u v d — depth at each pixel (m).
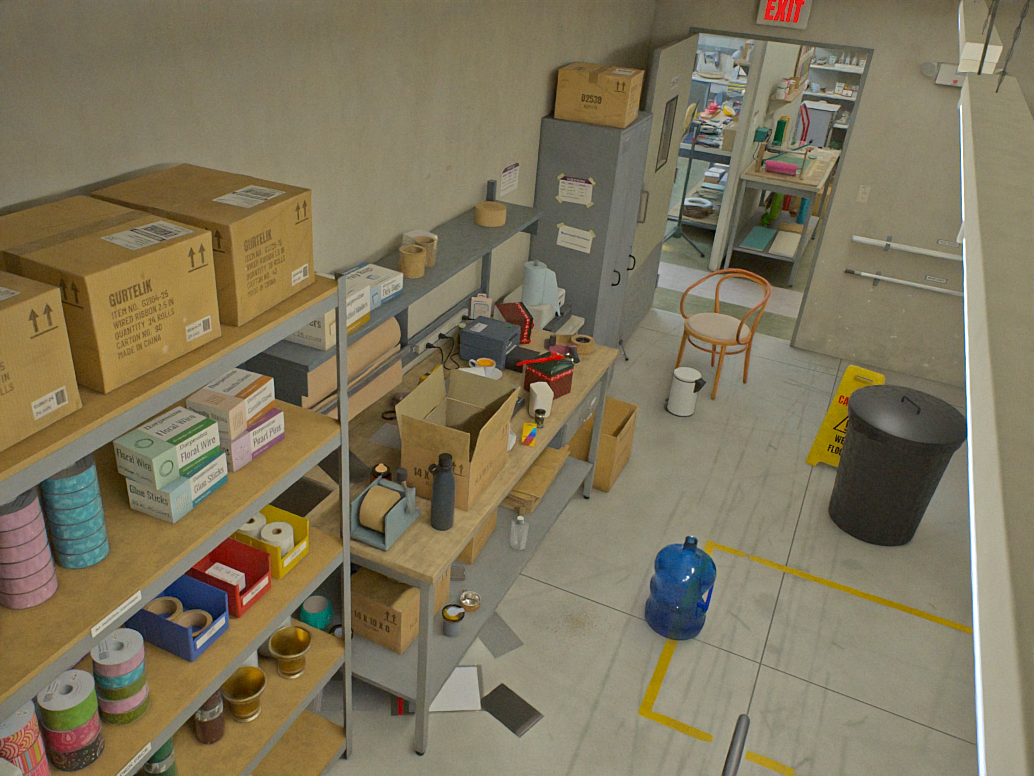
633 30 5.685
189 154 2.379
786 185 7.306
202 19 2.296
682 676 3.646
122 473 2.066
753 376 6.105
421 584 2.820
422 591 2.832
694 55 6.039
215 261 1.958
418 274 3.274
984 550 0.538
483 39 3.784
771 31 5.763
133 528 2.039
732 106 9.947
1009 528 0.505
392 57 3.167
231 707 2.625
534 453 3.421
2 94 1.850
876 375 4.900
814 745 3.392
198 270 1.851
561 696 3.506
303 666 2.794
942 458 4.238
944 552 4.515
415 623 3.363
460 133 3.820
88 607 1.813
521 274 4.988
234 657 2.299
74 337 1.687
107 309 1.664
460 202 4.003
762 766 3.290
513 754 3.253
